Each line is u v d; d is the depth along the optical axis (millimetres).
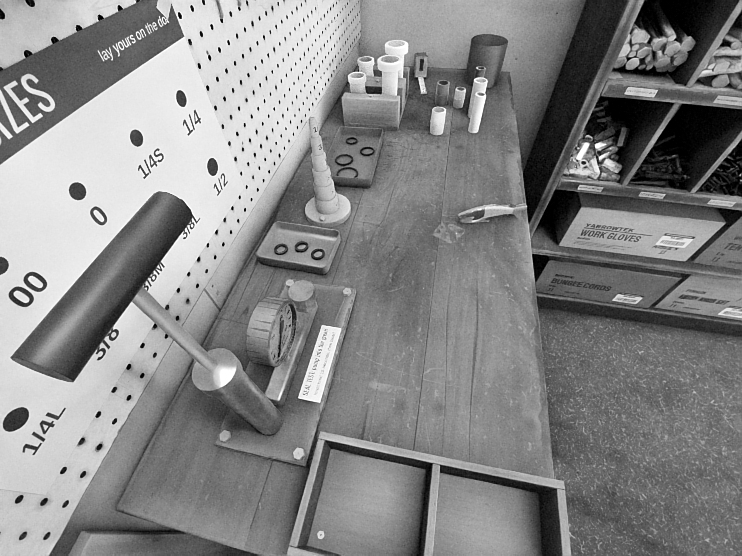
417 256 592
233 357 287
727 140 850
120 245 174
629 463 1174
